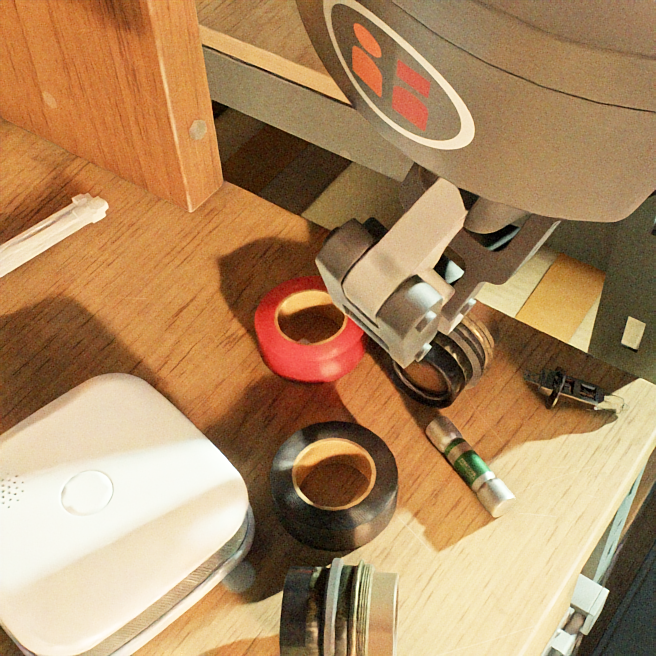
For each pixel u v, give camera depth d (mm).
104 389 467
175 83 525
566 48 86
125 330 534
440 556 442
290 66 542
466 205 200
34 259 571
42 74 587
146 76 525
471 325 470
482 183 122
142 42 507
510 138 107
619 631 1281
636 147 101
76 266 566
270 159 826
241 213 588
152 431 450
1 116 653
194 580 424
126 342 529
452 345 465
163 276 558
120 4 498
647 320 496
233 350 522
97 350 526
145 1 484
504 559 440
